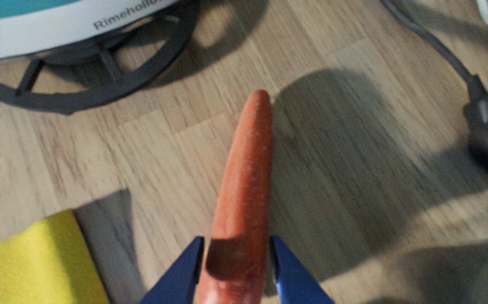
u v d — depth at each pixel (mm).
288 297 132
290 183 217
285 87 235
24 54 212
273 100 232
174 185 213
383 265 205
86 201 209
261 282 171
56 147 217
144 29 243
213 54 240
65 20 189
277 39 245
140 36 241
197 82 233
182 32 221
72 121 222
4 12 179
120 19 206
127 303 194
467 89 220
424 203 216
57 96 205
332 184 217
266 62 239
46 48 205
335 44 245
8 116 222
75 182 212
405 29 251
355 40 247
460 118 233
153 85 231
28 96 205
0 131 219
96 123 223
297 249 206
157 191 212
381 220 212
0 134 218
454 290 203
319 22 250
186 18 224
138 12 208
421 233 211
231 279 163
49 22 187
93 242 203
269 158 194
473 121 214
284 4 253
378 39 248
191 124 225
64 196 209
